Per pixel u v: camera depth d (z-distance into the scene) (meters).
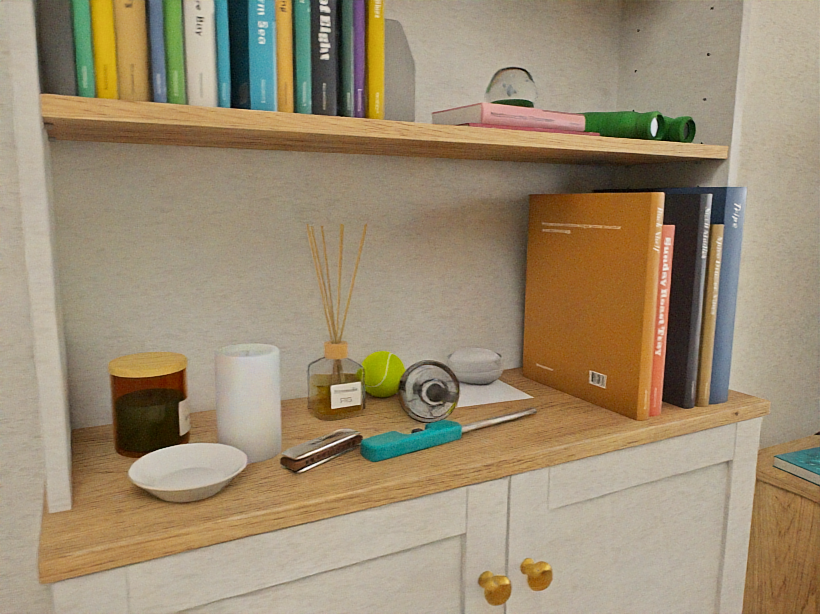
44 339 0.538
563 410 0.852
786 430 1.539
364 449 0.681
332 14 0.641
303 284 0.876
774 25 1.308
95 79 0.561
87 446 0.713
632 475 0.799
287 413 0.831
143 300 0.783
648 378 0.806
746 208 1.350
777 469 1.305
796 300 1.481
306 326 0.887
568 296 0.911
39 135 0.515
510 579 0.727
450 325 0.999
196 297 0.812
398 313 0.952
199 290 0.812
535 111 0.815
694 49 0.950
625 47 1.066
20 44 0.501
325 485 0.620
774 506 1.291
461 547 0.697
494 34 0.961
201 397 0.833
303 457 0.644
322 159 0.863
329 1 0.638
